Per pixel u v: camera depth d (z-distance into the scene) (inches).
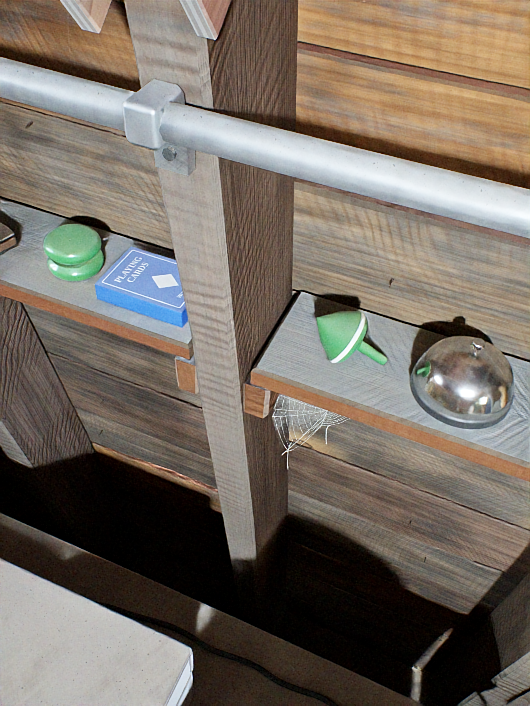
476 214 12.02
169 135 13.58
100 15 12.84
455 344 21.72
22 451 42.14
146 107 13.33
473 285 22.63
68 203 28.39
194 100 14.36
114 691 27.20
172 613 35.34
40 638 28.51
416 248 22.37
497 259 21.35
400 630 56.07
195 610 35.50
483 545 37.43
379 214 21.87
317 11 17.44
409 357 23.84
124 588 36.17
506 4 15.53
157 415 41.93
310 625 64.40
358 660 62.41
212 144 13.29
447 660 55.24
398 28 16.93
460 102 17.85
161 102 13.50
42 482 45.86
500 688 37.97
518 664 33.86
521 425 21.89
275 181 20.13
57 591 29.94
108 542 60.40
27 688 27.16
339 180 12.69
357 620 58.99
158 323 24.47
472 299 23.15
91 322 25.05
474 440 21.37
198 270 19.05
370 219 22.20
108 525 59.12
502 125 17.87
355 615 58.08
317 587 56.36
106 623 29.05
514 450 21.17
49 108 14.45
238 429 26.13
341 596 55.55
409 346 24.23
